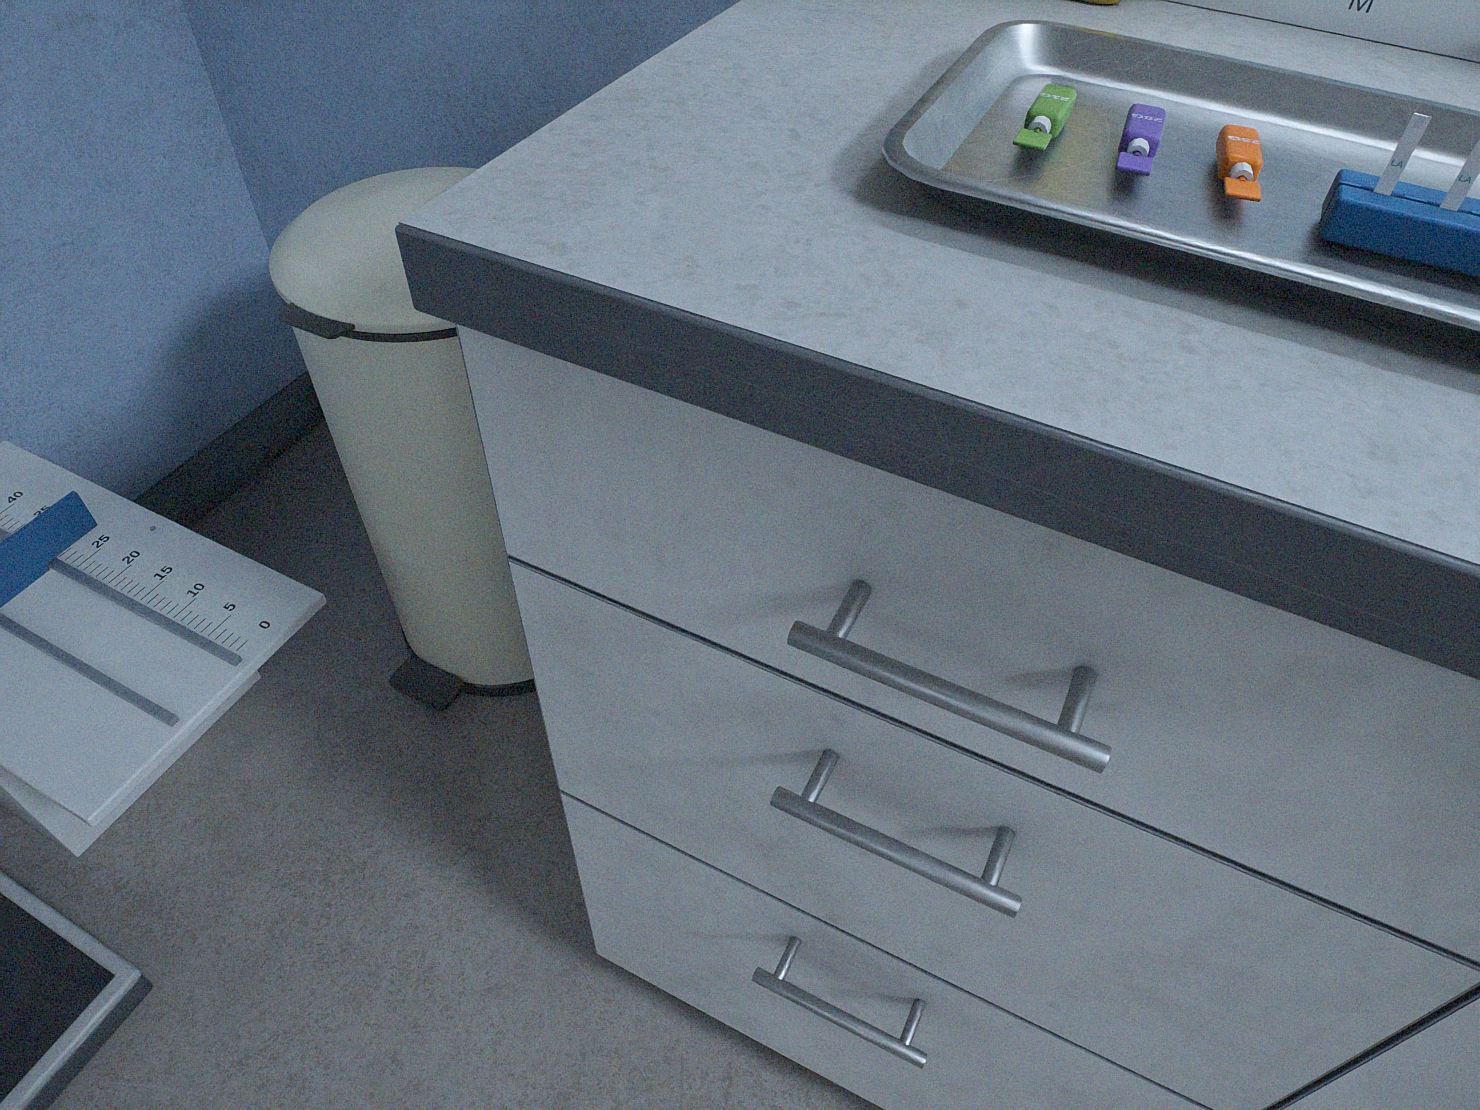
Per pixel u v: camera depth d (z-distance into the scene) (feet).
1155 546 0.991
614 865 2.538
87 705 2.993
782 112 1.460
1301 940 1.414
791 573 1.399
